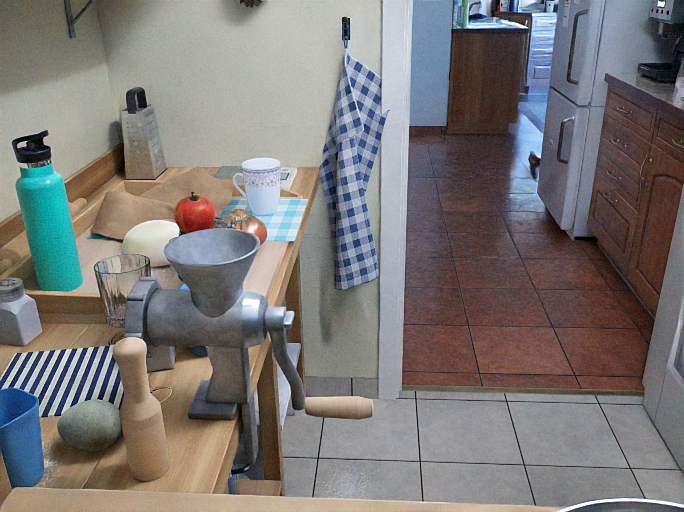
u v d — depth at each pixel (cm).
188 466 74.2
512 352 240.6
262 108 179.2
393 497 175.7
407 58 175.2
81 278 113.0
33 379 90.1
